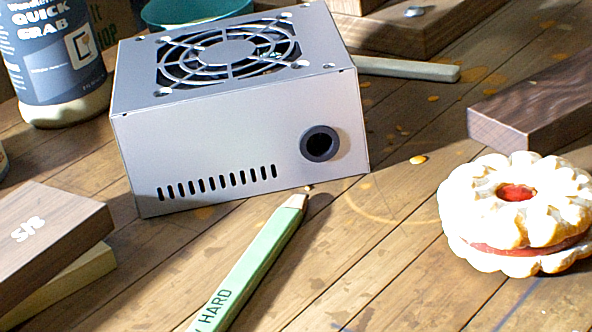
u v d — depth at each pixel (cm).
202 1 64.6
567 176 37.9
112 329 38.9
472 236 36.6
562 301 35.8
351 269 39.8
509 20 60.7
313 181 46.3
